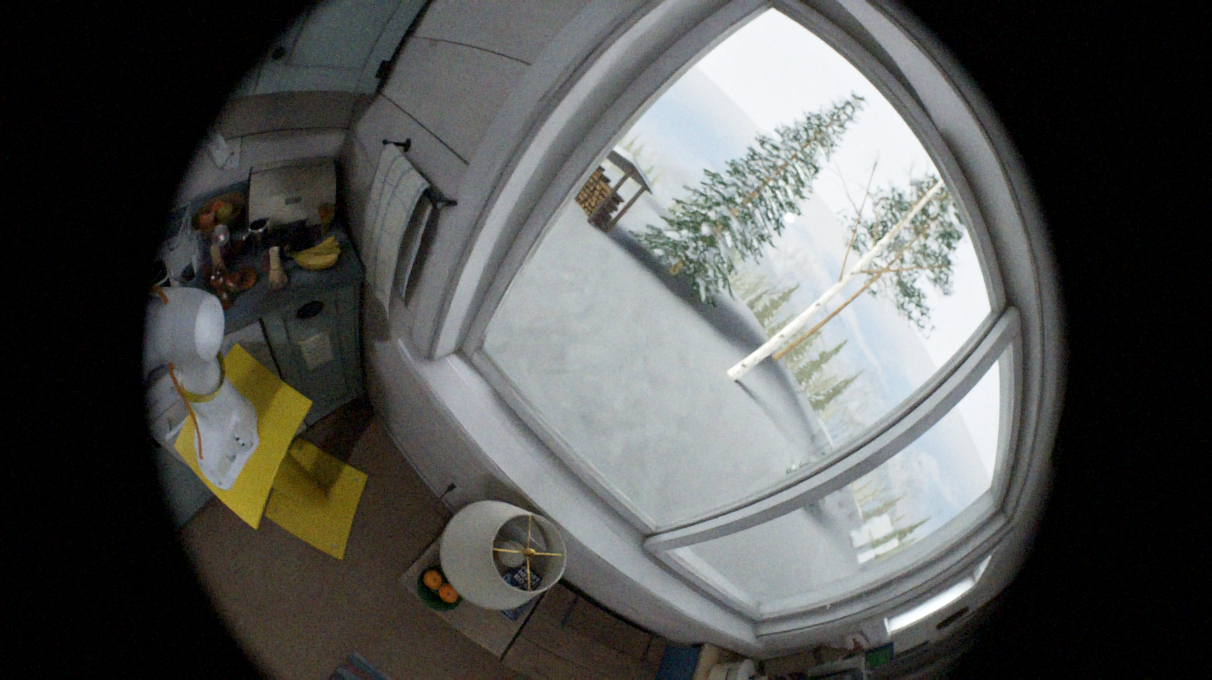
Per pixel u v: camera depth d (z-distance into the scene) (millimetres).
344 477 776
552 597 764
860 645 424
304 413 339
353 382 869
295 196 326
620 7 134
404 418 842
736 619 626
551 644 620
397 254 370
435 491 1046
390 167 300
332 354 659
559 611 736
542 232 442
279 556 319
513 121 258
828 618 445
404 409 802
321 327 547
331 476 726
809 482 394
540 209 418
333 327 601
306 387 600
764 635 587
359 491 799
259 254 262
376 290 446
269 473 212
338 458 804
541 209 418
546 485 590
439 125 312
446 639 636
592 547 554
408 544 835
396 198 320
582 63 205
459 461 740
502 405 648
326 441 791
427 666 479
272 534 345
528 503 550
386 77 284
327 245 441
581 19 156
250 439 194
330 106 275
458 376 601
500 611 555
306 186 349
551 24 177
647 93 270
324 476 698
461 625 466
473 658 635
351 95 312
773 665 583
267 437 238
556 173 382
